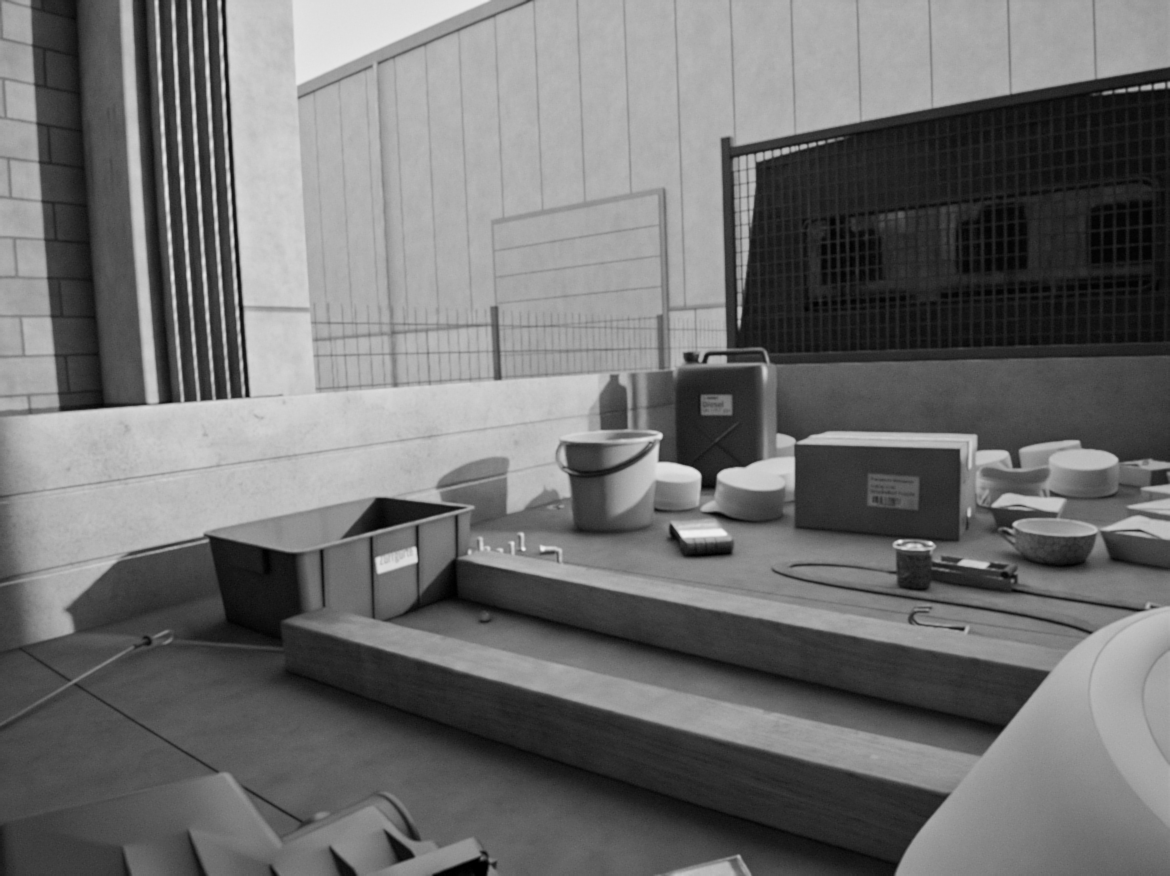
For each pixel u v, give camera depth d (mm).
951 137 2883
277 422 1653
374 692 1013
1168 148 2477
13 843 392
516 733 874
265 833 444
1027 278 2727
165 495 1457
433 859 434
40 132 2311
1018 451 2768
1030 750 188
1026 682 848
